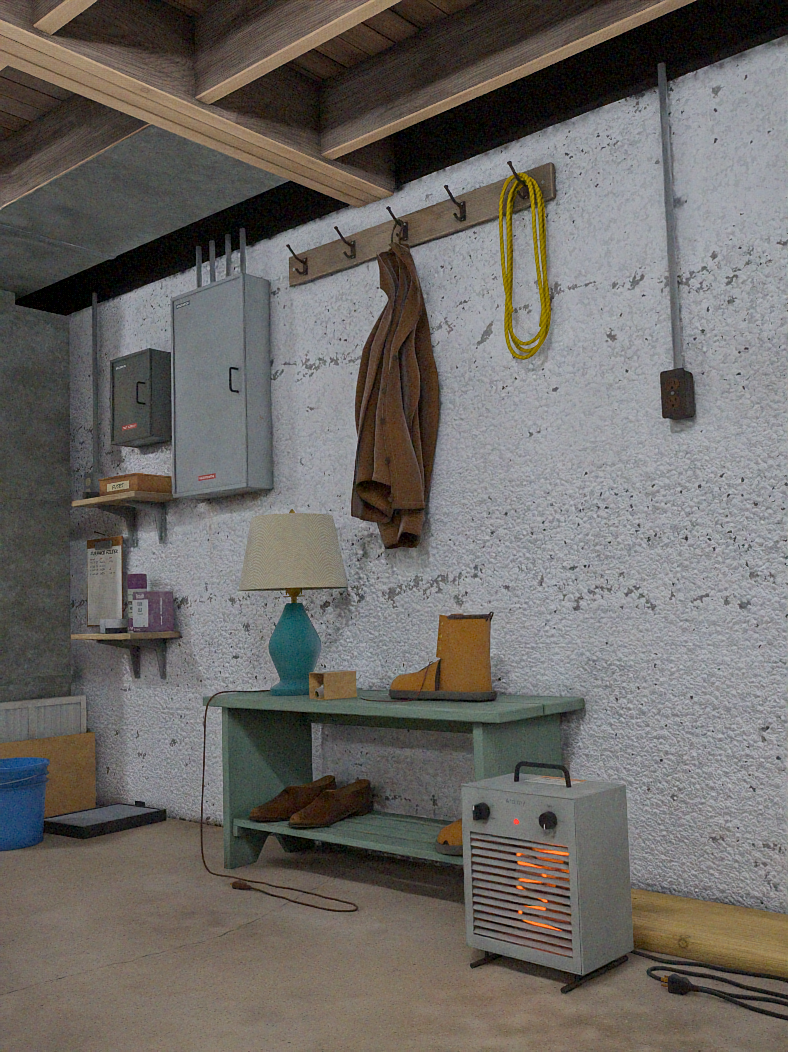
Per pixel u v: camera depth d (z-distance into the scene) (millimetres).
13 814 2999
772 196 2158
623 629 2341
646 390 2334
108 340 3774
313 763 2982
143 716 3530
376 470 2613
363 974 1876
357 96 2577
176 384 3312
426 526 2742
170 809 3412
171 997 1790
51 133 2763
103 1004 1767
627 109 2392
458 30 2371
